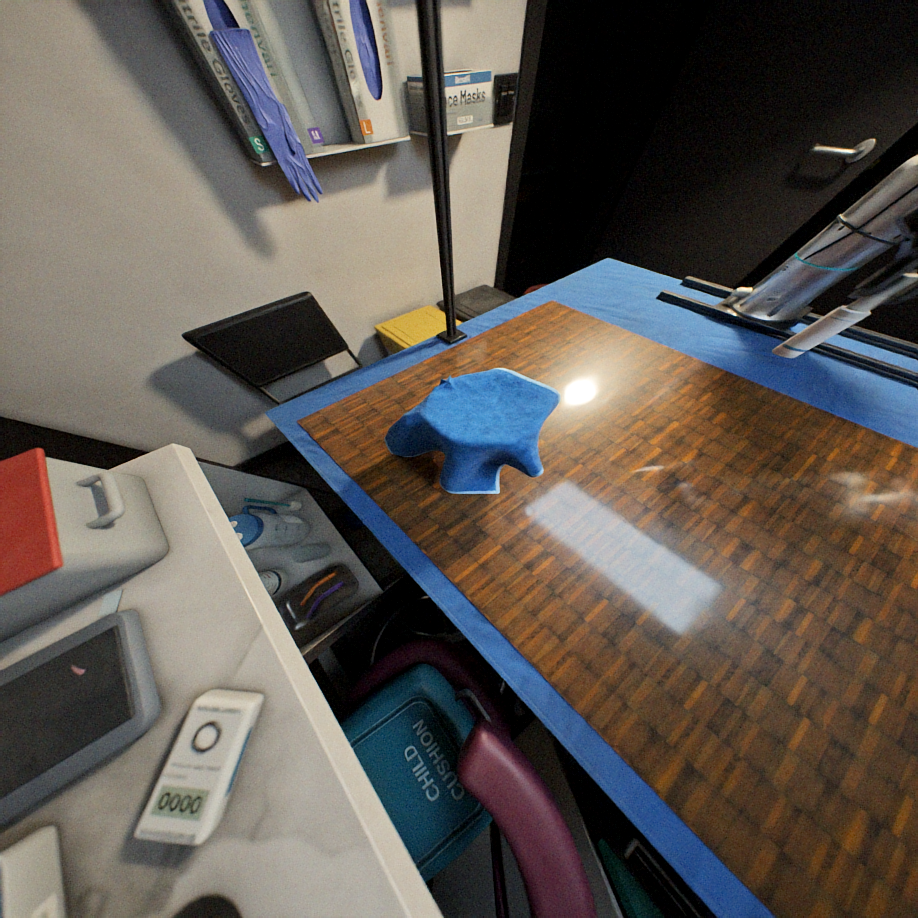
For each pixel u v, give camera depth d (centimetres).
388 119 56.0
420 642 56.3
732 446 44.6
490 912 42.4
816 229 101.4
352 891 19.9
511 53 62.1
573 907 23.9
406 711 43.6
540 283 224.6
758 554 35.7
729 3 74.1
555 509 39.8
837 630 31.2
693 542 36.8
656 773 25.7
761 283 56.7
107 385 72.2
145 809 21.1
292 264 72.7
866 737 26.6
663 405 49.7
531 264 242.4
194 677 26.8
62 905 19.7
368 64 49.1
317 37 46.6
